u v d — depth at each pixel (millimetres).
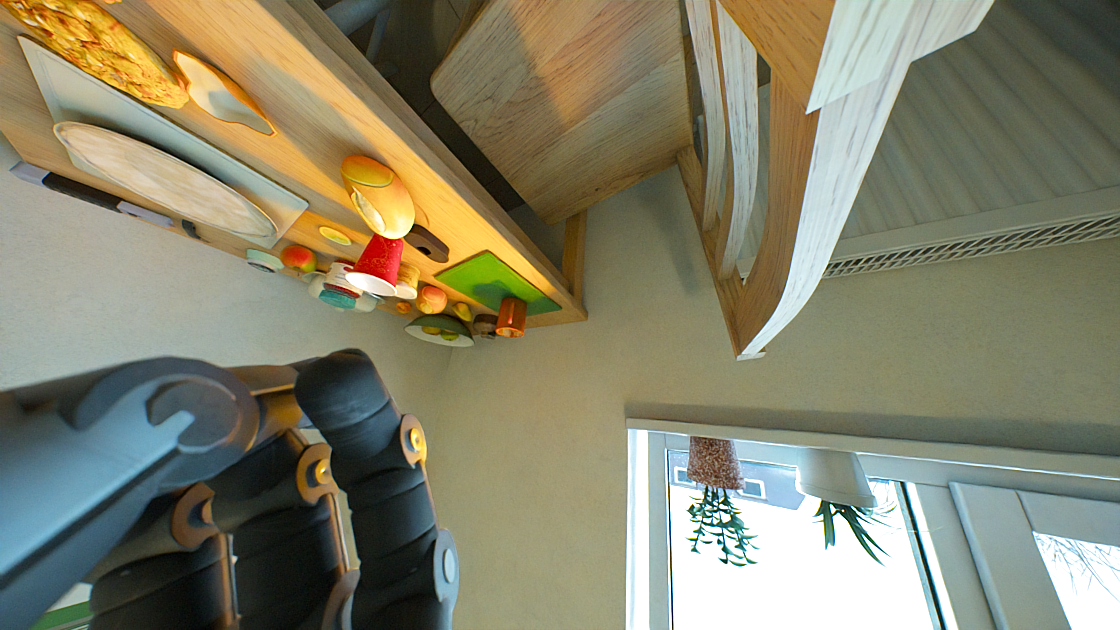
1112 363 297
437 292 613
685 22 586
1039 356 328
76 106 249
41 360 379
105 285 431
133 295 455
